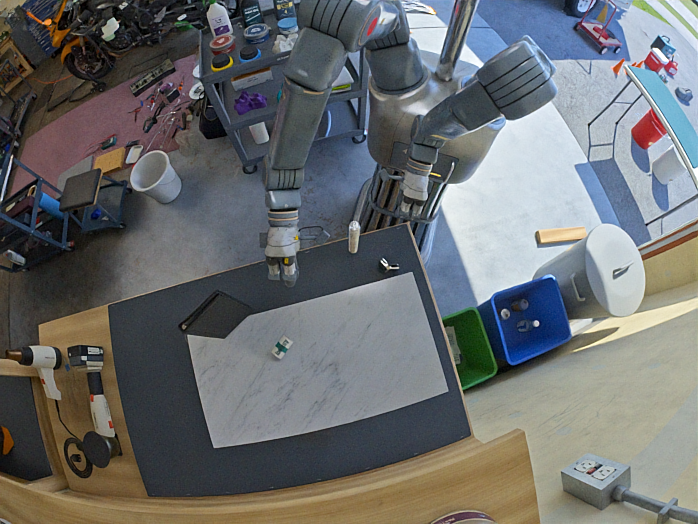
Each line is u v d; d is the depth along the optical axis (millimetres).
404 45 610
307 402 783
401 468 712
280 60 1166
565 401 749
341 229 1838
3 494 224
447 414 771
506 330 1653
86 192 1502
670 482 198
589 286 1141
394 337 833
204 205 1894
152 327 841
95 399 723
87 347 747
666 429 322
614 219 1867
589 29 2466
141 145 2025
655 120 1773
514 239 1817
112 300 1711
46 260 1794
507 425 784
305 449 747
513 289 1363
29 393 770
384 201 1206
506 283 1737
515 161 1989
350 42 338
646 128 1922
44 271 1768
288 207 568
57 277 1754
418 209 723
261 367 810
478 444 699
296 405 780
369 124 820
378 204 1248
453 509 280
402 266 894
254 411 774
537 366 1287
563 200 1904
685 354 515
